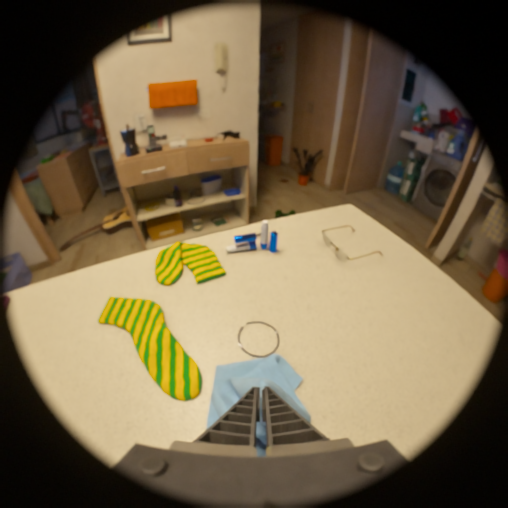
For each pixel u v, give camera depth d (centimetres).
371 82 178.4
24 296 35.3
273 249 48.9
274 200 243.7
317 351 31.2
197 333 33.4
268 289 41.2
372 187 292.4
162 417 22.7
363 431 21.3
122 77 101.1
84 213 226.4
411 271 45.3
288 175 315.2
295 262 47.3
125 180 117.5
